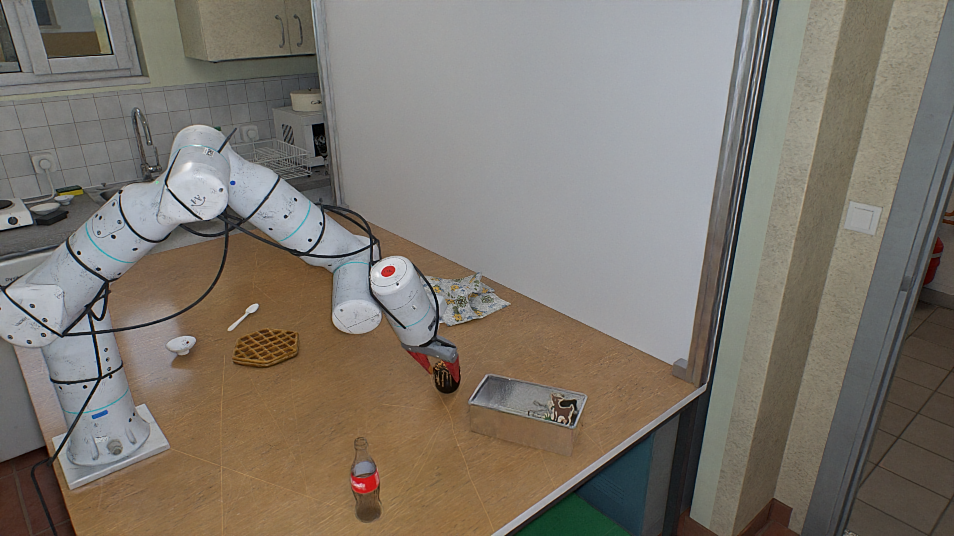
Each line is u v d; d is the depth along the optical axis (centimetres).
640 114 148.9
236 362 164.4
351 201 274.3
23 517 224.5
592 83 157.2
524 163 184.0
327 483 124.1
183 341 171.7
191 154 103.2
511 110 182.1
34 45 266.2
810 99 145.7
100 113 283.6
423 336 131.2
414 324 127.8
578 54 158.1
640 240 159.2
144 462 130.2
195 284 210.4
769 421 189.2
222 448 134.0
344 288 124.6
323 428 139.9
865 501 228.3
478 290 198.8
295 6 296.4
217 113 317.5
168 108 301.7
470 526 113.8
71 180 284.1
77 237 105.4
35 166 269.3
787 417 200.5
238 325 184.0
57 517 224.3
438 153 215.3
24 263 229.7
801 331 183.3
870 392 183.2
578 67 159.2
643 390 152.3
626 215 160.4
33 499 232.5
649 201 153.8
